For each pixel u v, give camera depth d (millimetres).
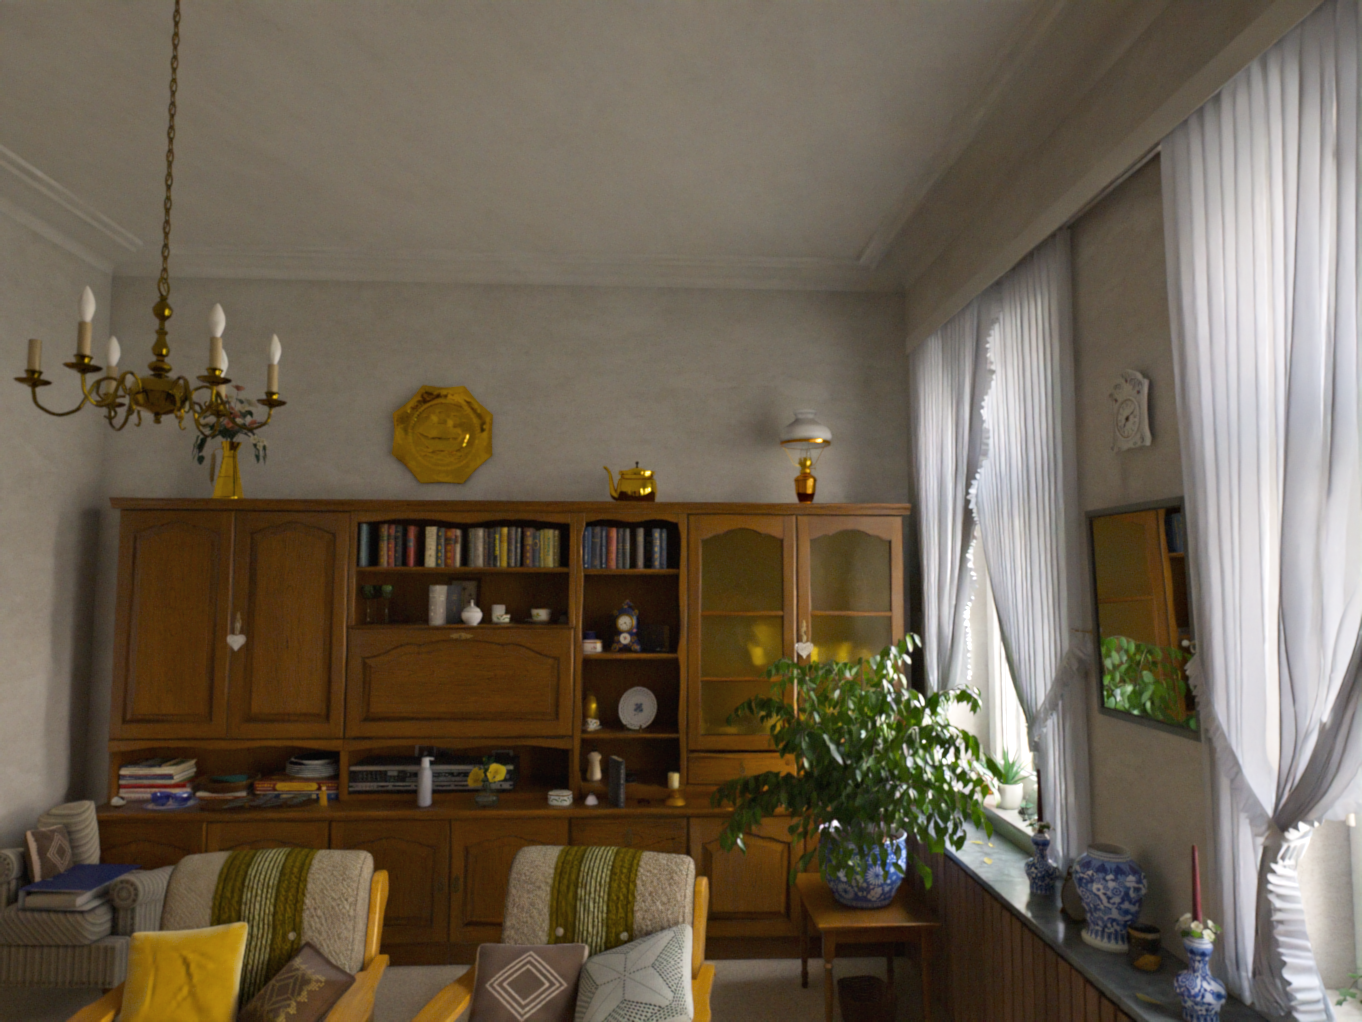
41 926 3409
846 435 4811
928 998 3317
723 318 4823
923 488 4255
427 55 2788
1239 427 2006
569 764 4234
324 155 3444
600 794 4213
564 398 4745
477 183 3682
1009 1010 2814
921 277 4601
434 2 2533
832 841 3224
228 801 4096
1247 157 2002
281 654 4181
